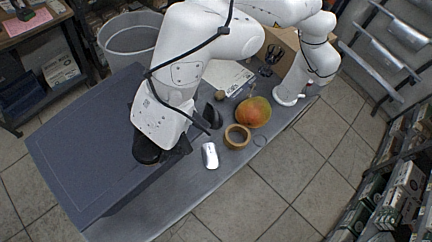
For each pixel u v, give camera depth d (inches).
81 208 18.30
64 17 45.88
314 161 74.78
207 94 38.36
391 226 40.18
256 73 42.36
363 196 62.52
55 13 45.40
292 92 36.61
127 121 23.42
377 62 83.22
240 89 39.84
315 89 42.91
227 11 11.07
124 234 26.02
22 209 51.79
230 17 9.58
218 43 10.20
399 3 61.91
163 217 28.05
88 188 19.39
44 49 63.96
